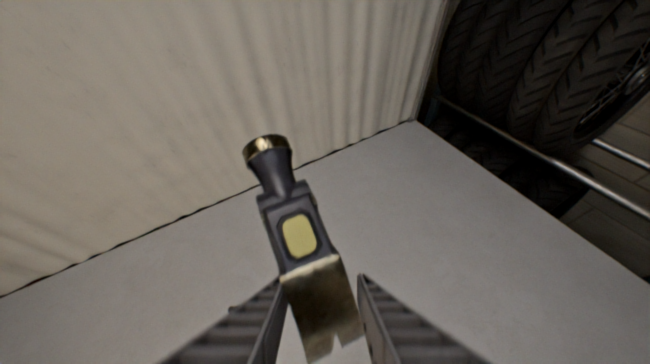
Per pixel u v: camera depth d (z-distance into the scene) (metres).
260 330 0.081
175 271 0.692
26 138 0.478
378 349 0.082
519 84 0.726
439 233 0.690
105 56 0.448
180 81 0.533
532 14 0.652
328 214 0.769
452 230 0.692
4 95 0.423
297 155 0.876
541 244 0.642
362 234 0.712
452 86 0.990
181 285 0.664
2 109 0.435
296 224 0.109
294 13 0.550
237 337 0.080
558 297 0.558
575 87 0.611
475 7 0.791
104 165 0.581
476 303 0.566
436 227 0.703
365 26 0.650
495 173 1.061
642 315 0.521
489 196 0.755
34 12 0.377
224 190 0.824
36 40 0.396
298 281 0.101
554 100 0.661
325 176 0.878
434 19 0.746
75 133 0.509
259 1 0.501
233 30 0.514
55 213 0.607
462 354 0.070
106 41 0.436
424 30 0.763
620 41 0.541
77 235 0.672
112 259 0.738
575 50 0.615
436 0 0.705
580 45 0.609
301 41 0.601
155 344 0.575
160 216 0.772
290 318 0.584
